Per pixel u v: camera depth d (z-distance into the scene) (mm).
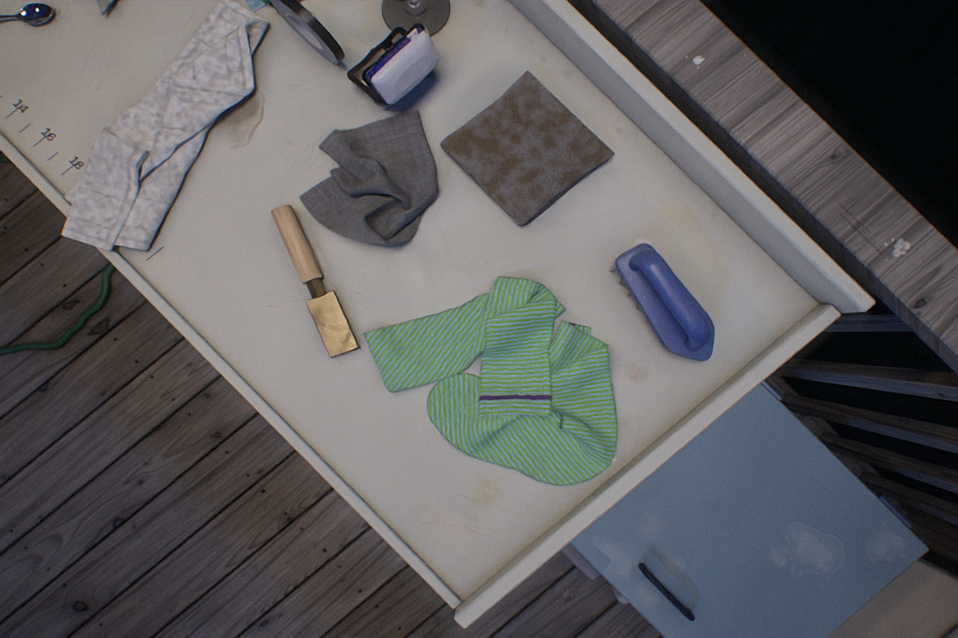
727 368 751
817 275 701
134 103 759
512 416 719
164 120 741
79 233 733
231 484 1633
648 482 1142
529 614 1624
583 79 763
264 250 753
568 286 754
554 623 1624
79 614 1618
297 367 748
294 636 1618
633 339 752
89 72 760
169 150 739
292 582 1625
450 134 737
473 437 729
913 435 1026
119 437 1635
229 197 756
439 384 746
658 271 671
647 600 1135
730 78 695
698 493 1142
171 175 740
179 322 742
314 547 1628
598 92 763
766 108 694
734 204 722
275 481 1634
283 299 751
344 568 1626
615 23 700
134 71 761
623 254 720
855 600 1137
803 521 1141
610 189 759
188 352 1645
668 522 1140
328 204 752
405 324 749
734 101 694
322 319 738
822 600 1136
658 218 758
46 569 1622
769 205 688
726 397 720
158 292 748
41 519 1629
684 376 751
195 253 753
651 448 730
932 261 689
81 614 1618
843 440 1410
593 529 1139
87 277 1651
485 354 739
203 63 738
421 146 747
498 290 739
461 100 762
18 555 1622
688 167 740
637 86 692
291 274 752
